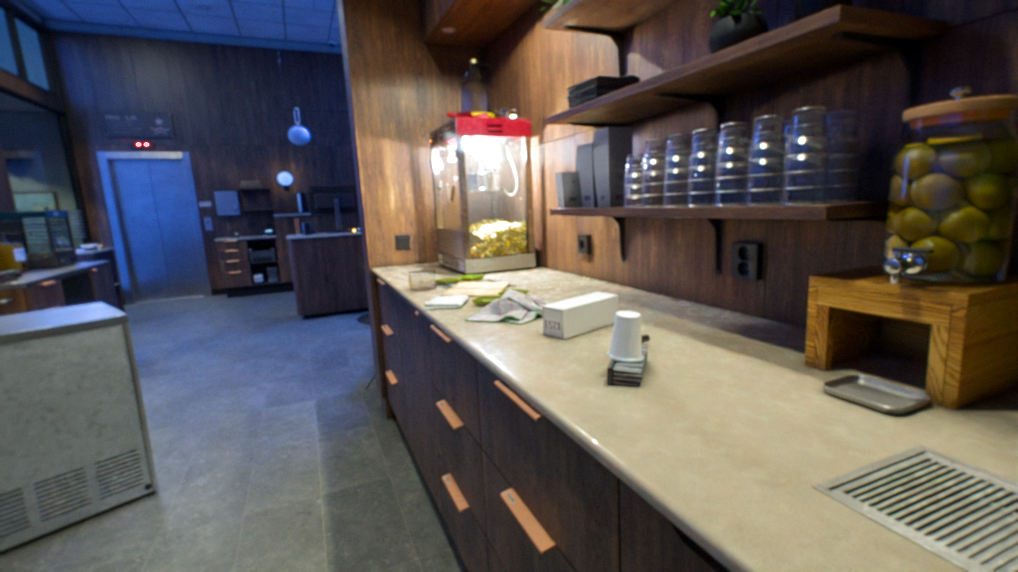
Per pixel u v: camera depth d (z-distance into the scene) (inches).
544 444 34.95
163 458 102.70
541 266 98.18
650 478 23.41
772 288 50.01
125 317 83.95
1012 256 33.15
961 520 21.51
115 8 244.76
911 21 33.46
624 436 27.57
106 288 164.28
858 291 33.23
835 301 34.69
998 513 20.15
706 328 48.59
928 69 36.23
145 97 278.26
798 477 23.01
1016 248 32.93
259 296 293.80
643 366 36.13
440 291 76.09
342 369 153.26
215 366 162.64
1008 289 29.70
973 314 28.42
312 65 309.16
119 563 72.42
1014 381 31.63
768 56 37.95
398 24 104.60
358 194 112.32
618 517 26.96
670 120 60.66
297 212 316.93
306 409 123.89
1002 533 19.03
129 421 85.72
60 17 253.72
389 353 103.43
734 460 24.66
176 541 76.46
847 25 31.68
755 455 25.04
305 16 262.48
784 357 39.29
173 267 297.47
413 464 95.12
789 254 47.86
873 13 31.88
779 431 27.40
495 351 44.27
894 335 38.88
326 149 318.77
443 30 99.91
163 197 290.83
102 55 268.67
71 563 73.06
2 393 74.09
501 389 38.80
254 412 123.68
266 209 300.50
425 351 69.33
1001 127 32.97
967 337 28.49
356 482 89.92
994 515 20.04
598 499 28.71
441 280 80.83
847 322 37.74
